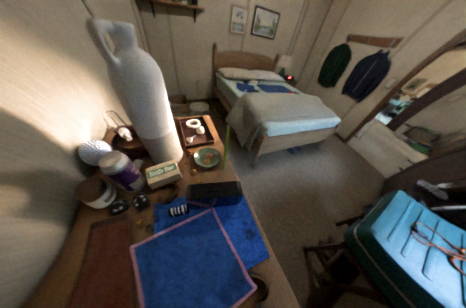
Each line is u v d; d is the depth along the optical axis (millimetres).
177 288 204
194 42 1712
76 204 266
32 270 182
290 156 1786
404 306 413
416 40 1256
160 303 183
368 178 1741
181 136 500
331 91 2337
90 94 387
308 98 1658
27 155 200
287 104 1492
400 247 441
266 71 2272
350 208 1335
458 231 540
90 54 405
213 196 269
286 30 2000
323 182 1548
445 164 1061
